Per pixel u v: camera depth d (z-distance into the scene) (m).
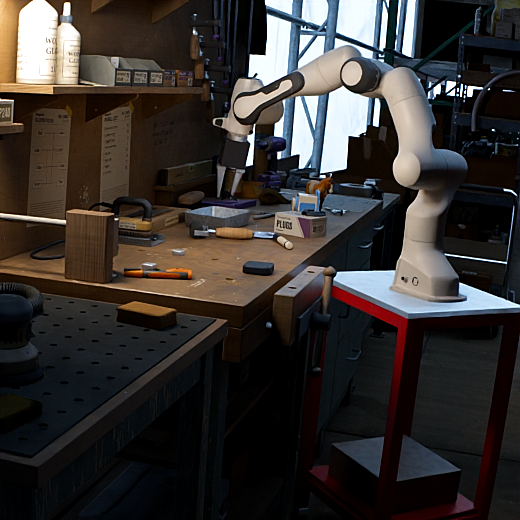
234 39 3.253
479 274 5.520
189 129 3.276
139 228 2.446
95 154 2.562
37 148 2.234
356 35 8.428
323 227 2.777
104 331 1.705
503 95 5.808
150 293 1.942
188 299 1.919
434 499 2.584
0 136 1.828
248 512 2.598
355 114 8.911
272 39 5.590
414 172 2.333
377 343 5.009
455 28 7.817
